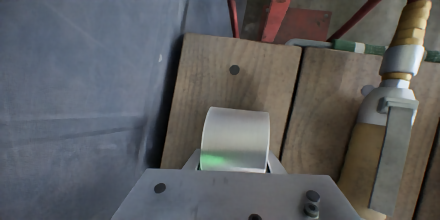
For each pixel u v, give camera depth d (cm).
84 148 12.3
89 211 13.9
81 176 12.5
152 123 21.1
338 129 18.3
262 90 19.4
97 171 13.9
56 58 9.4
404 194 17.5
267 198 8.3
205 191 8.9
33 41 8.3
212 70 20.3
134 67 15.8
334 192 8.5
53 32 9.0
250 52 19.5
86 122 12.1
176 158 21.3
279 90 19.1
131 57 15.1
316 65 18.5
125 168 17.5
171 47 22.0
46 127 9.6
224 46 19.9
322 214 7.5
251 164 13.5
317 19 97.9
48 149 9.9
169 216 7.6
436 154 17.0
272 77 19.2
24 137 8.7
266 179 9.5
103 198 15.2
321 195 8.4
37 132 9.3
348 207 7.7
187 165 14.3
